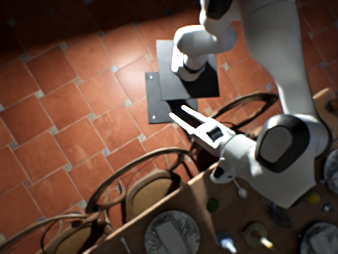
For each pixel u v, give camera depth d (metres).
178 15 1.977
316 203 1.103
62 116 1.777
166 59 1.211
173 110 1.888
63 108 1.783
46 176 1.726
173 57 1.215
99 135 1.804
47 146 1.744
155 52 1.921
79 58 1.832
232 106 1.061
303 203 1.166
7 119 1.722
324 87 2.112
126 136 1.830
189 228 1.068
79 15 1.861
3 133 1.709
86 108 1.807
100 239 1.310
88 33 1.859
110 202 1.082
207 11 0.555
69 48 1.827
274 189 0.412
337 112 1.237
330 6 2.195
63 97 1.790
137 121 1.853
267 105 1.108
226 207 1.110
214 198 1.106
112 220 1.763
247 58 2.031
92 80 1.831
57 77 1.797
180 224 1.066
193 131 0.580
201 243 1.079
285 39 0.422
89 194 1.756
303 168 0.390
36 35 1.801
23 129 1.731
